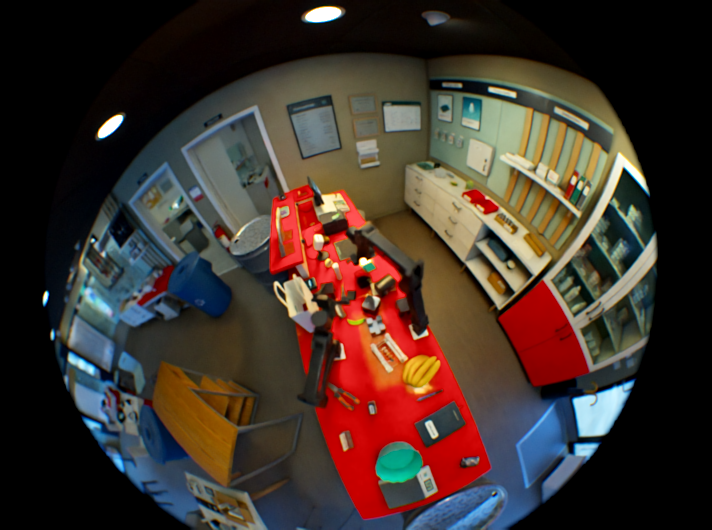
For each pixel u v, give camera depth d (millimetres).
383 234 2569
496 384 1064
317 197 1352
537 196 825
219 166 1780
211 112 932
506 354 1213
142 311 1768
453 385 608
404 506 214
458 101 1076
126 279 1513
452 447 402
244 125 3422
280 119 1328
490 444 665
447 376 644
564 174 476
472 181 1589
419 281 593
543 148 557
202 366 1600
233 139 2694
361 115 1535
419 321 693
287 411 1278
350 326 900
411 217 2727
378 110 1517
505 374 1089
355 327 892
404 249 2329
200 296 1710
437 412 533
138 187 938
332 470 839
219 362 1644
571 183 386
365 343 830
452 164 1749
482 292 1725
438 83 1091
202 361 1648
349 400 660
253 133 3733
